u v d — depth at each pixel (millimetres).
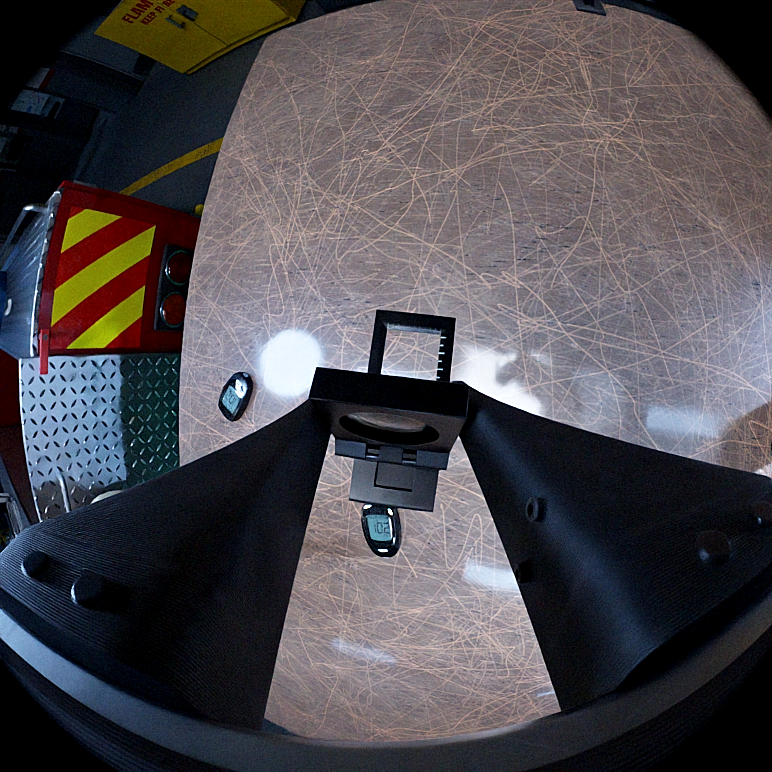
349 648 537
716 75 196
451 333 140
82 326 676
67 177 2938
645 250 336
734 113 209
